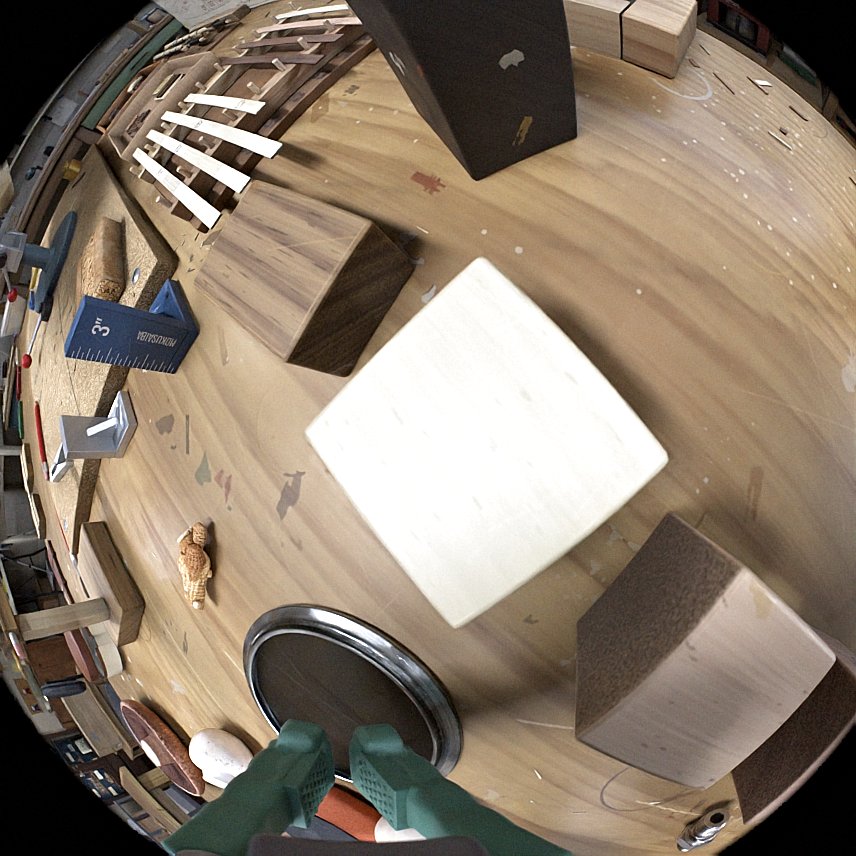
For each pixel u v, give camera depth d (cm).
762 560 10.0
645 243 11.7
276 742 9.4
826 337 9.3
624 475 7.2
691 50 10.2
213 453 16.9
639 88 11.5
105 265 16.9
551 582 12.3
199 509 17.2
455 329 8.3
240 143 14.4
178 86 20.1
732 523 10.5
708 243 11.0
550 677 12.1
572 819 10.9
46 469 23.3
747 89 9.4
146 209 21.6
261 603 15.9
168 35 62.0
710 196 10.8
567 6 9.3
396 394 8.7
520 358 7.9
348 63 15.6
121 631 17.9
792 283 9.8
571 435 7.6
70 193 32.5
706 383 11.1
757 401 10.4
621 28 9.3
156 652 19.4
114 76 57.6
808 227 9.3
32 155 59.9
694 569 7.1
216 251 12.6
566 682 11.9
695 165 10.9
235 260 12.2
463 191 13.7
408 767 9.1
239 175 14.1
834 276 8.9
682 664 5.4
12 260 18.7
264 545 15.8
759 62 42.4
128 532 19.9
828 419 9.3
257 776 6.9
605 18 9.0
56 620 12.8
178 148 16.8
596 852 9.9
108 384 19.0
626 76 11.6
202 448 17.2
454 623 8.1
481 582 8.0
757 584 5.1
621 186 12.0
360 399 8.9
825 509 9.1
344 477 9.0
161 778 58.8
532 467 7.8
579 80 12.3
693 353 11.2
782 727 5.4
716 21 41.3
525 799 11.8
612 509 7.3
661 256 11.6
